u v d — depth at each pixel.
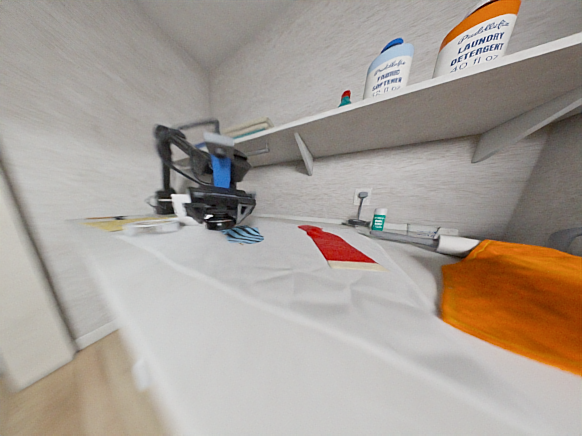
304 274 0.172
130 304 0.119
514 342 0.087
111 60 0.598
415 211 0.539
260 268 0.185
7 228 0.434
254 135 0.483
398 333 0.097
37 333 0.503
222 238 0.325
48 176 0.505
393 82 0.320
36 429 0.408
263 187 0.900
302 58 0.648
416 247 0.290
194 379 0.070
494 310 0.108
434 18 0.435
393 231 0.448
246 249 0.256
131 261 0.199
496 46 0.247
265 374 0.073
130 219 0.576
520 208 0.408
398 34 0.480
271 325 0.102
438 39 0.438
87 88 0.554
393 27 0.483
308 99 0.666
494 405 0.063
